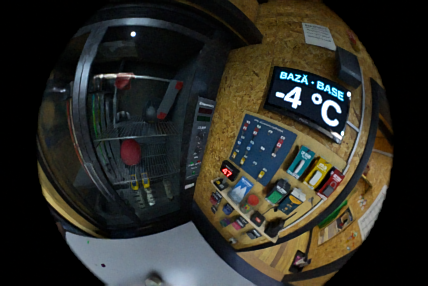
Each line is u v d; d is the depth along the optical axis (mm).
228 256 593
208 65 398
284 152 372
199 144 619
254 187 520
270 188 435
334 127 152
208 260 265
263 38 301
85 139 130
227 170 625
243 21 177
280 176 393
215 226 958
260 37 291
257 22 243
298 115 283
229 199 576
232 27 256
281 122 389
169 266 153
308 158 249
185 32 199
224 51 387
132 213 461
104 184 250
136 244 194
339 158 144
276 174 411
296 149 328
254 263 436
